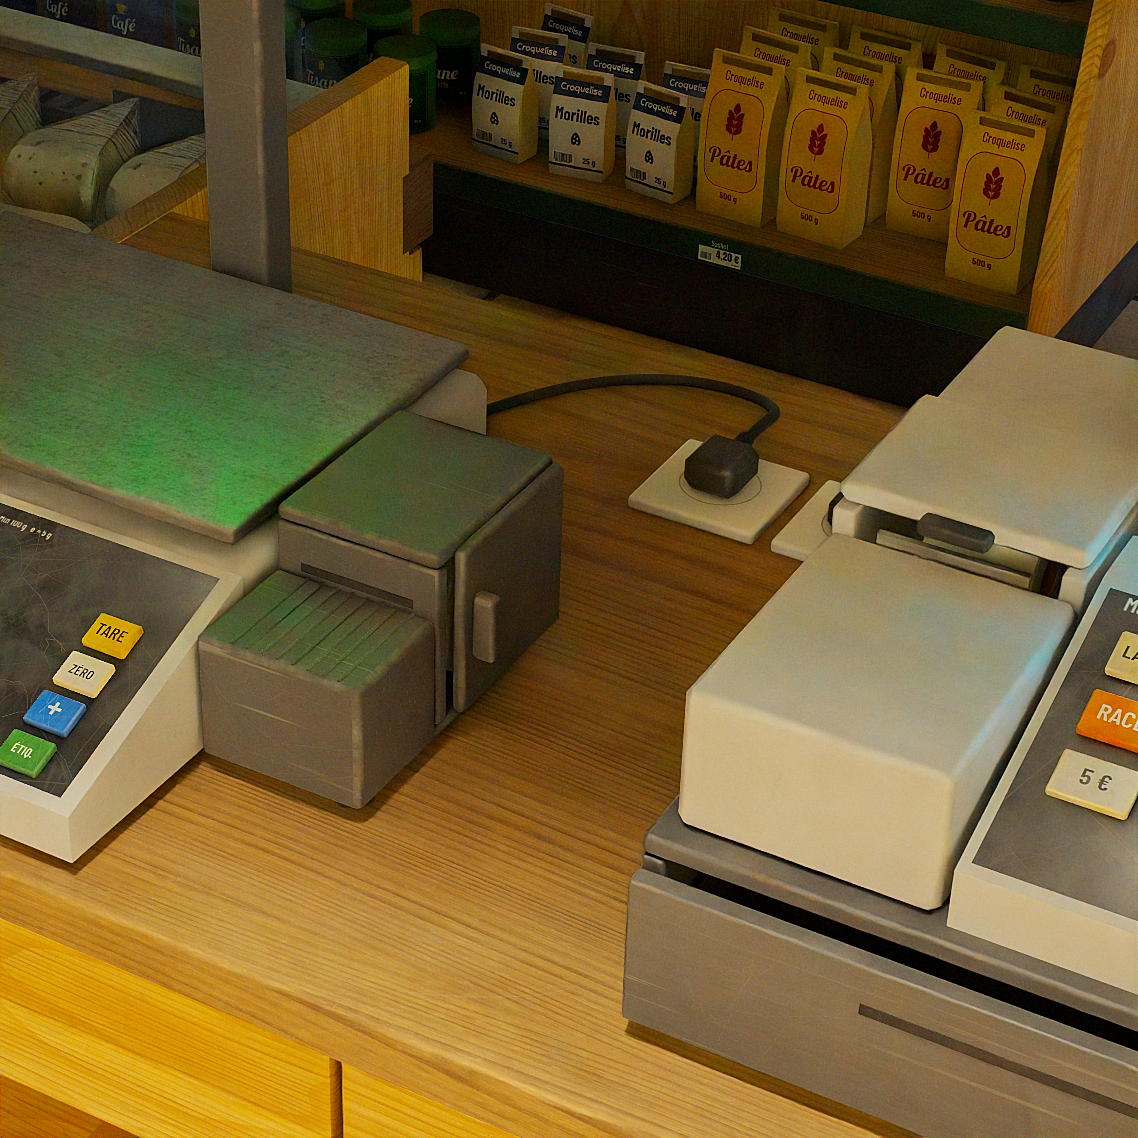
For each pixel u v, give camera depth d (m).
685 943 1.176
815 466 1.668
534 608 1.439
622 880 1.324
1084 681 1.172
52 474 1.417
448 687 1.423
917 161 3.503
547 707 1.445
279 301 1.584
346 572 1.372
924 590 1.214
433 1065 1.223
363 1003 1.244
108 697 1.332
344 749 1.324
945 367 3.514
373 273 1.872
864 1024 1.146
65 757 1.312
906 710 1.135
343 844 1.341
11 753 1.311
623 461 1.666
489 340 1.794
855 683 1.150
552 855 1.339
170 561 1.384
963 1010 1.115
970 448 1.275
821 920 1.229
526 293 3.794
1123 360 1.384
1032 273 3.459
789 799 1.143
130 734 1.318
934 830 1.112
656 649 1.494
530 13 3.988
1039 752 1.151
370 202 2.279
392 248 2.336
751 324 3.632
